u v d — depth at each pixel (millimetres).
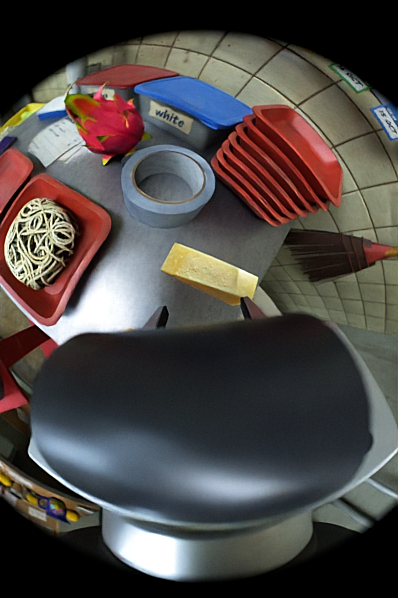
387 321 322
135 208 139
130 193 125
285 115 95
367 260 226
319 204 122
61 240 112
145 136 122
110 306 173
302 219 335
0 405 141
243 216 221
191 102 90
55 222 102
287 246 474
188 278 163
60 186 99
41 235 98
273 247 248
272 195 158
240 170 154
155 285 190
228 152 130
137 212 146
